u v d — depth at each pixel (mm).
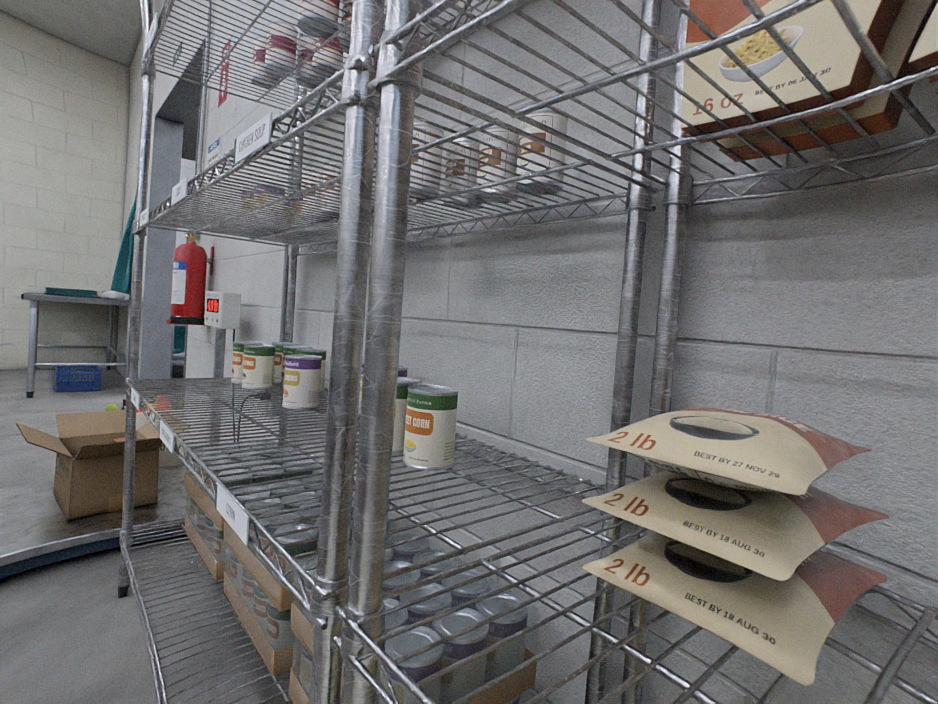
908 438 488
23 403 3543
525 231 878
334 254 1451
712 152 633
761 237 587
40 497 1754
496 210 879
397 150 351
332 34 1105
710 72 454
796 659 308
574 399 787
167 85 3646
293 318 1592
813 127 458
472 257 985
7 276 4877
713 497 375
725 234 619
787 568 307
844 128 453
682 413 419
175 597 1358
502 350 912
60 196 5066
